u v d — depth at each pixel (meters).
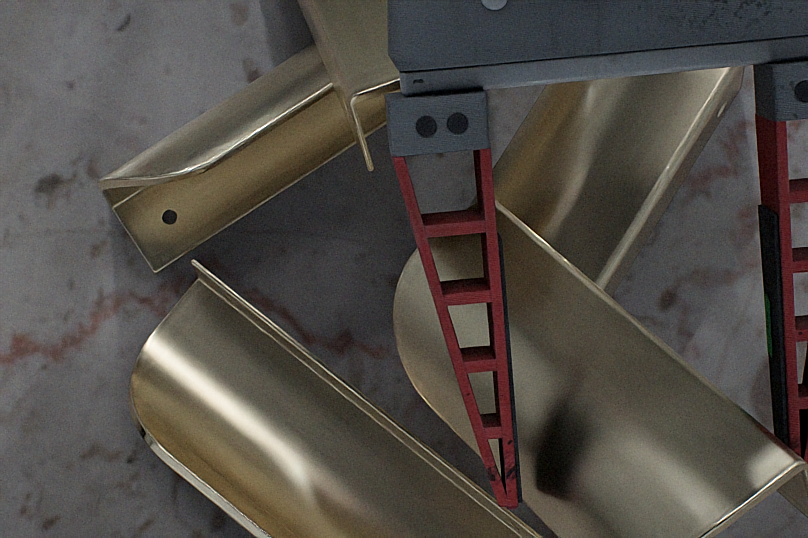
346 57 0.486
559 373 0.464
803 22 0.428
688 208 0.561
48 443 0.548
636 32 0.426
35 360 0.553
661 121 0.541
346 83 0.480
